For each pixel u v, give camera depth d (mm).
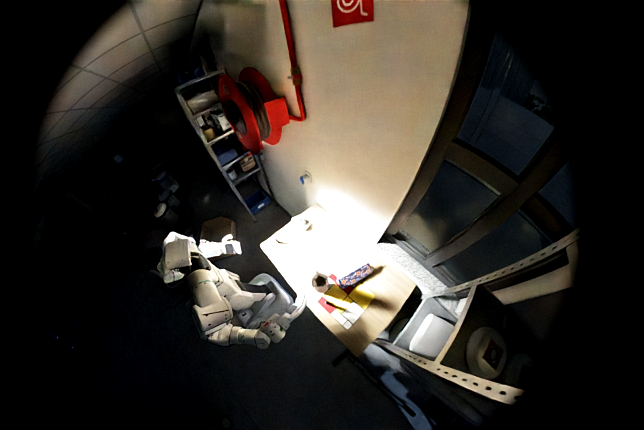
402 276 804
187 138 4423
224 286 684
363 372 1005
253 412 850
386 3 122
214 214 2659
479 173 289
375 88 341
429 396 668
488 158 246
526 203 175
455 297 596
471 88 176
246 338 549
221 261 2047
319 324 1424
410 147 389
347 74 368
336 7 191
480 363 168
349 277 823
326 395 945
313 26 283
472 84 166
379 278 829
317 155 834
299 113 694
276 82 632
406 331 601
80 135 835
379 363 1059
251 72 607
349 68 345
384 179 566
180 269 435
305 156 940
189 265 447
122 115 1934
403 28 155
